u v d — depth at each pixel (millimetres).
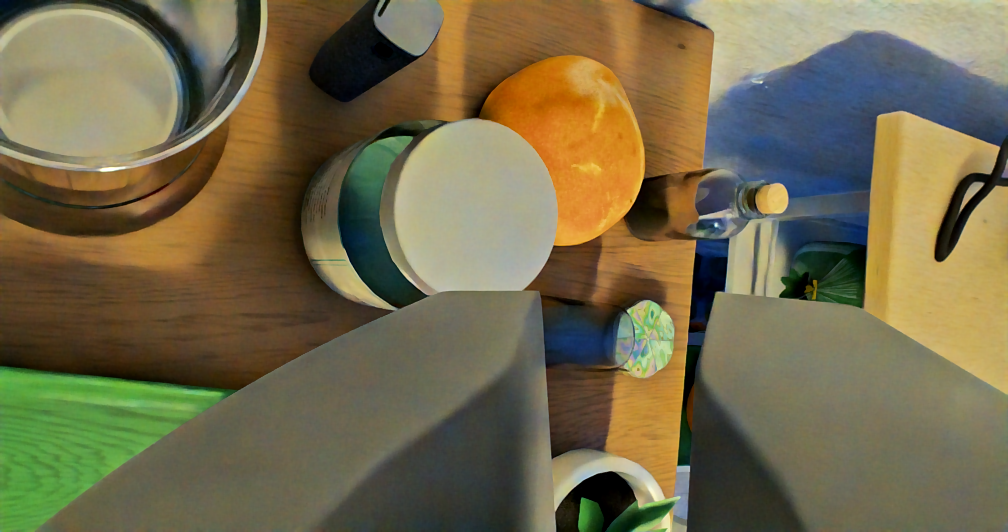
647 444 456
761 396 54
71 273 300
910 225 426
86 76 281
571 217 371
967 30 444
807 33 476
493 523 63
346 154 299
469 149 257
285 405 56
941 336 444
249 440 51
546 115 355
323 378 61
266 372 340
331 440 50
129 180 210
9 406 286
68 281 300
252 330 337
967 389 55
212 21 235
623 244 444
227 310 331
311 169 349
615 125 365
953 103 582
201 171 306
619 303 443
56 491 295
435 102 381
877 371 58
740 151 823
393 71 299
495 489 62
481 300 80
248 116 335
